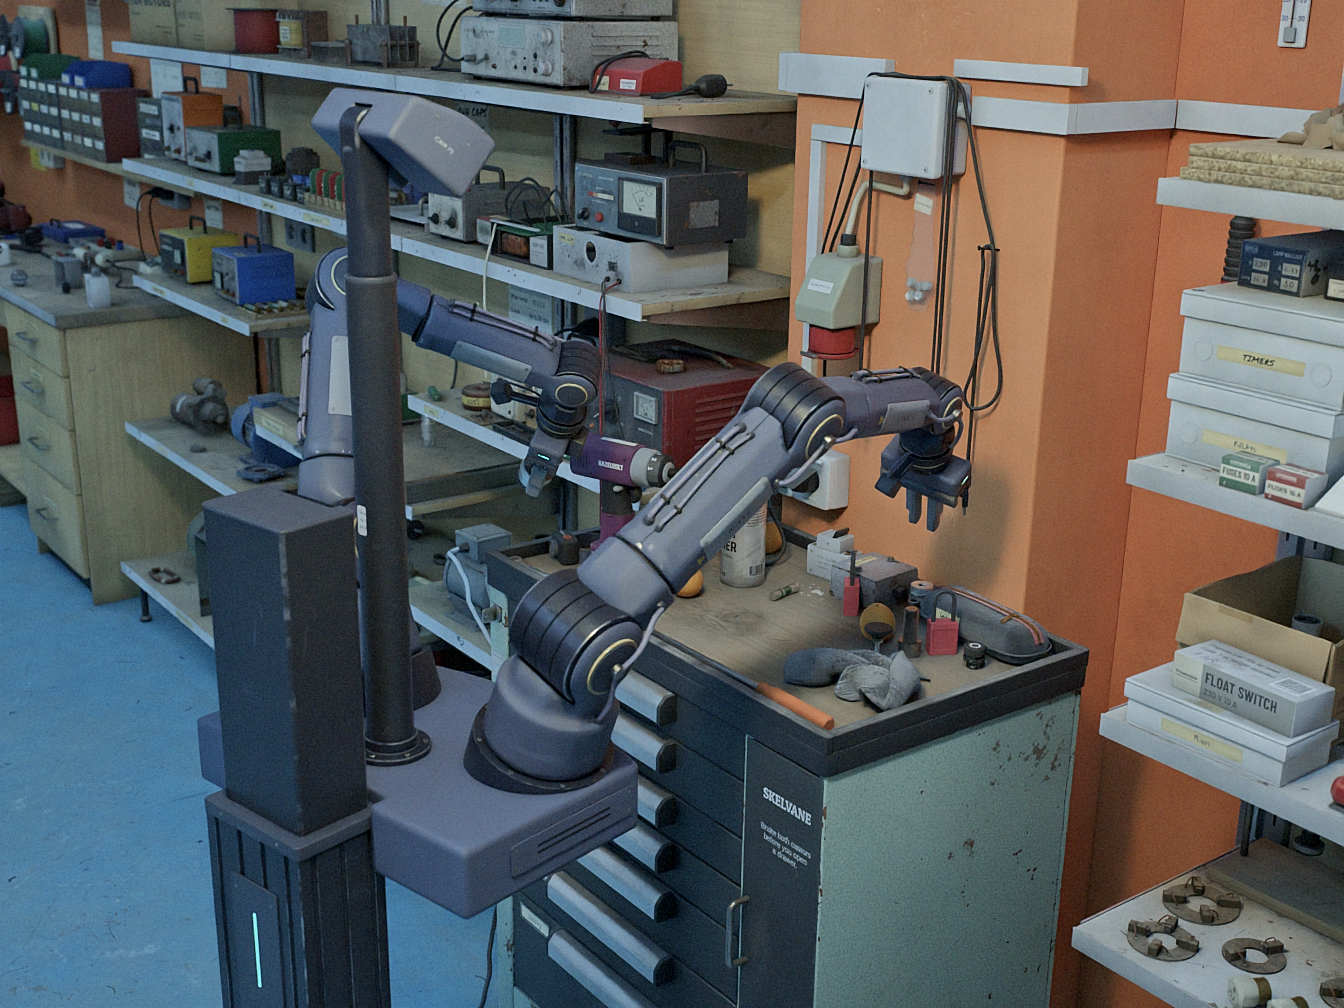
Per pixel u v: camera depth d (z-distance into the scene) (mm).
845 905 1999
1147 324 2297
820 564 2450
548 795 1726
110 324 4668
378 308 1643
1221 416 1800
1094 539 2355
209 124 4290
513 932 2658
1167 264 2260
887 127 2242
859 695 2004
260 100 4534
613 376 2800
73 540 4853
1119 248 2216
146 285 4431
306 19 3601
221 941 1789
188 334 4813
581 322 3281
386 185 1624
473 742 1758
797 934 2013
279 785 1664
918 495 2166
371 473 1696
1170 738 1880
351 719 1679
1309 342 1701
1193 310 1800
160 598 4463
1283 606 2107
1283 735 1771
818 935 1984
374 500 1705
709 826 2134
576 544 2481
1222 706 1833
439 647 3510
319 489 1934
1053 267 2147
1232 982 1879
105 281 4652
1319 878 2122
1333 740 1870
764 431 1730
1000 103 2142
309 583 1597
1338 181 1605
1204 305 1788
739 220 2694
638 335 3267
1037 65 2087
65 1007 2985
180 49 3931
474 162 1600
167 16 4080
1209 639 1934
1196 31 2159
